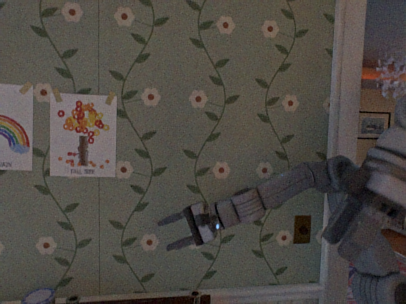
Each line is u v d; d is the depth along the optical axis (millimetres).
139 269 931
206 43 907
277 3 931
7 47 822
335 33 959
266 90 948
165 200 926
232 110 936
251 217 576
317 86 974
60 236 886
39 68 839
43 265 885
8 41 822
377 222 353
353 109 981
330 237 420
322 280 1015
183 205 937
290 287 998
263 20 928
